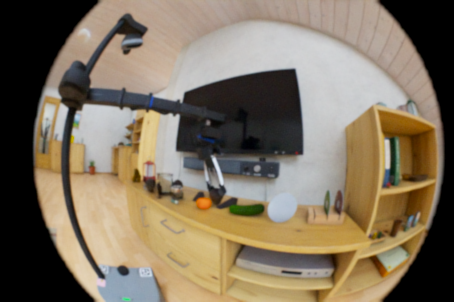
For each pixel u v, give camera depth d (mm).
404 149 314
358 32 310
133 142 2225
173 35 1076
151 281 262
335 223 331
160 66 1704
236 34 961
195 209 512
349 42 480
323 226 342
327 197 404
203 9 742
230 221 431
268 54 804
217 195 543
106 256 297
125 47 271
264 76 726
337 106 595
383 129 388
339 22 369
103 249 335
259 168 661
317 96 652
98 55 156
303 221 410
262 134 706
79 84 87
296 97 639
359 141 407
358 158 416
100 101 197
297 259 376
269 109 700
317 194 618
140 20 594
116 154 2668
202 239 392
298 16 595
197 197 657
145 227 588
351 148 496
